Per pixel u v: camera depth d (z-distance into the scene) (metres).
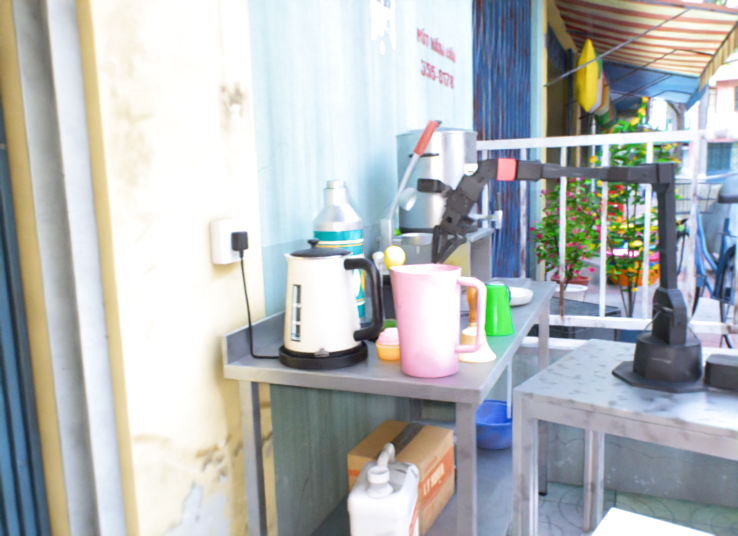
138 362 1.111
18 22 0.989
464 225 1.310
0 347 1.106
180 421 1.220
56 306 1.069
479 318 1.139
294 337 1.249
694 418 1.133
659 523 1.567
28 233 1.118
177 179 1.193
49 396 1.159
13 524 1.130
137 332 1.107
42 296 1.128
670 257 1.305
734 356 1.309
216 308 1.316
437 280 1.128
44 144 1.039
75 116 1.009
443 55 2.795
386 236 1.797
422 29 2.514
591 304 3.325
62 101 0.985
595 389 1.300
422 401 2.474
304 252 1.242
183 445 1.230
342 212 1.528
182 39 1.195
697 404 1.199
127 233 1.078
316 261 1.226
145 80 1.108
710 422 1.113
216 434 1.328
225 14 1.317
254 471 1.325
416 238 1.741
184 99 1.205
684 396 1.244
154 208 1.138
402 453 1.637
